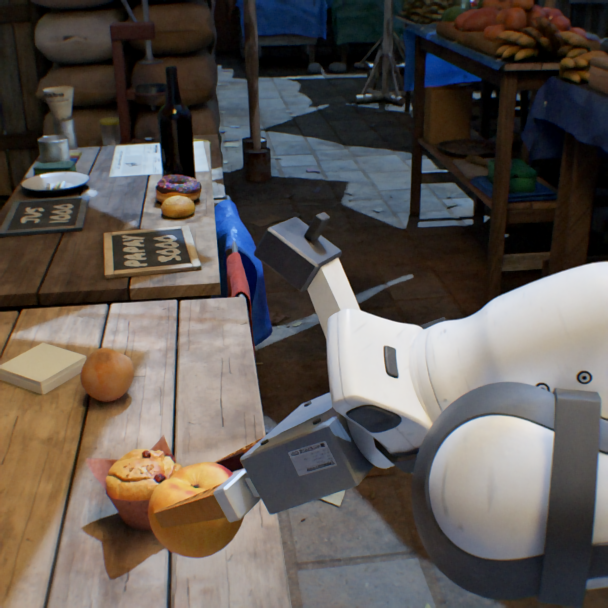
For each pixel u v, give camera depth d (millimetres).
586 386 449
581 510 341
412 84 4035
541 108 2708
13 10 4079
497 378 468
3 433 1018
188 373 1155
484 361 474
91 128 3415
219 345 1233
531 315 462
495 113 5360
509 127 2817
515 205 3009
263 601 755
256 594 763
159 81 3385
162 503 615
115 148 2342
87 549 821
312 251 532
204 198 1883
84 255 1558
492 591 367
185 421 1041
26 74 4240
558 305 455
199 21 3314
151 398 1093
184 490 620
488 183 3171
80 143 3430
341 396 469
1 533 843
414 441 495
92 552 817
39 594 763
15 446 991
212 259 1529
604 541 339
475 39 2996
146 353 1211
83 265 1511
